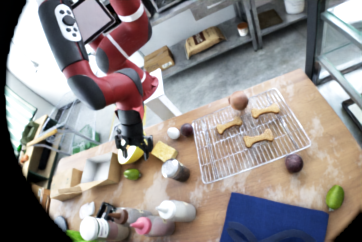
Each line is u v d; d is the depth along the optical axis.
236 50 2.318
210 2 1.602
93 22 0.700
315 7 0.466
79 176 0.769
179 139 0.719
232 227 0.439
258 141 0.553
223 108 0.694
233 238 0.423
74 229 0.622
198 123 0.731
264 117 0.635
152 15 1.784
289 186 0.473
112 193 0.676
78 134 1.279
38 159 2.412
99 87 0.421
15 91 2.395
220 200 0.521
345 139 0.482
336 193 0.380
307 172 0.475
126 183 0.682
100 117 2.590
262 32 1.982
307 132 0.543
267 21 2.068
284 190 0.471
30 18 1.901
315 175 0.462
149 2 1.817
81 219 0.645
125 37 0.710
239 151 0.594
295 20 1.911
